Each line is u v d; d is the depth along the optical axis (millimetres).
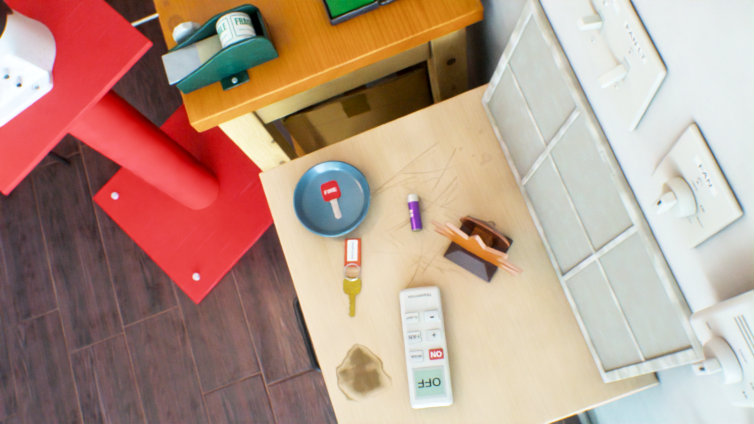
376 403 866
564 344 848
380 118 1493
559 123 751
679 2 434
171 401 1786
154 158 1547
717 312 483
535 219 881
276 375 1760
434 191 922
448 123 943
